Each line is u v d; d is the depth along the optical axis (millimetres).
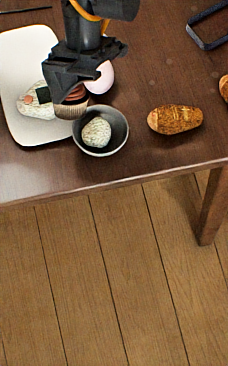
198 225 2117
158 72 1547
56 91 1309
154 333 2098
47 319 2109
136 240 2201
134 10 1207
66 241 2198
